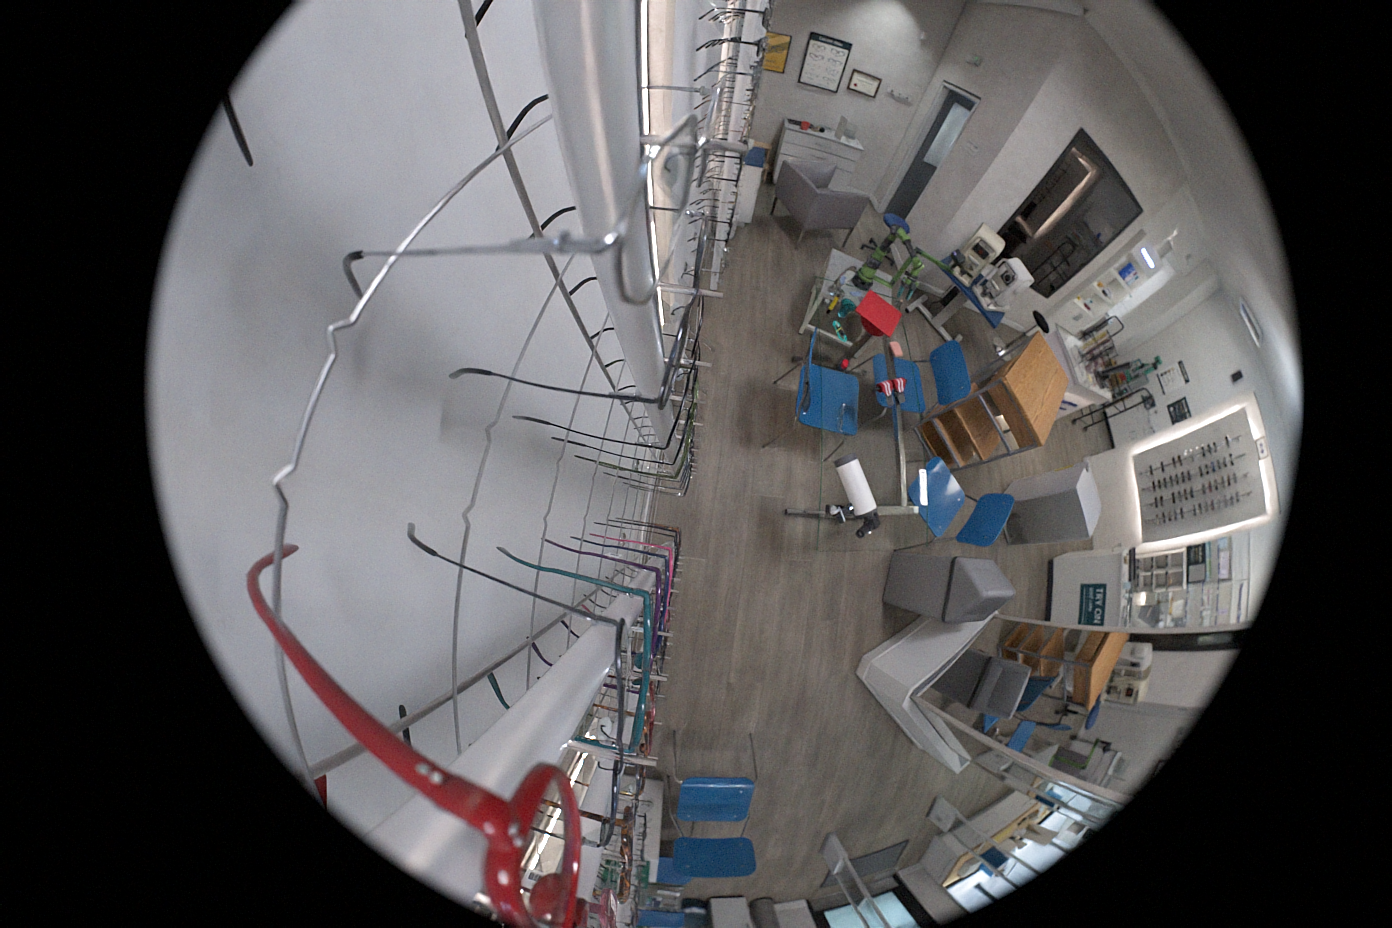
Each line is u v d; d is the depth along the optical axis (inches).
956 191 75.38
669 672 51.24
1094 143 28.59
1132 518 51.19
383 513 3.67
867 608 61.51
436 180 3.82
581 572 17.02
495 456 8.30
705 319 92.48
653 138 2.91
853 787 33.98
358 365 3.12
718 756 40.67
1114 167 29.10
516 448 9.61
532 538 10.84
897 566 63.21
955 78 58.42
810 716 47.39
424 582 4.53
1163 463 39.89
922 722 31.87
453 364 6.02
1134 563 32.63
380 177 2.44
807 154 115.03
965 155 66.80
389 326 3.79
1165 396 61.23
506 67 3.83
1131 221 37.99
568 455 14.53
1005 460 84.06
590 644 5.26
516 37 3.40
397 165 2.69
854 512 43.02
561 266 10.79
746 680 51.88
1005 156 51.48
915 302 106.63
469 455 6.96
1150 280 73.78
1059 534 50.18
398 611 3.38
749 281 101.54
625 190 3.40
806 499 73.00
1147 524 40.99
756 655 55.07
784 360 89.46
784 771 38.52
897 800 28.45
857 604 61.95
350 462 2.94
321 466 2.24
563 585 14.00
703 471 73.41
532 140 6.35
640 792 5.36
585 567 17.82
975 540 44.15
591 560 19.12
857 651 56.14
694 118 2.08
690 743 42.15
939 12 41.79
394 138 2.30
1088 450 93.05
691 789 26.24
